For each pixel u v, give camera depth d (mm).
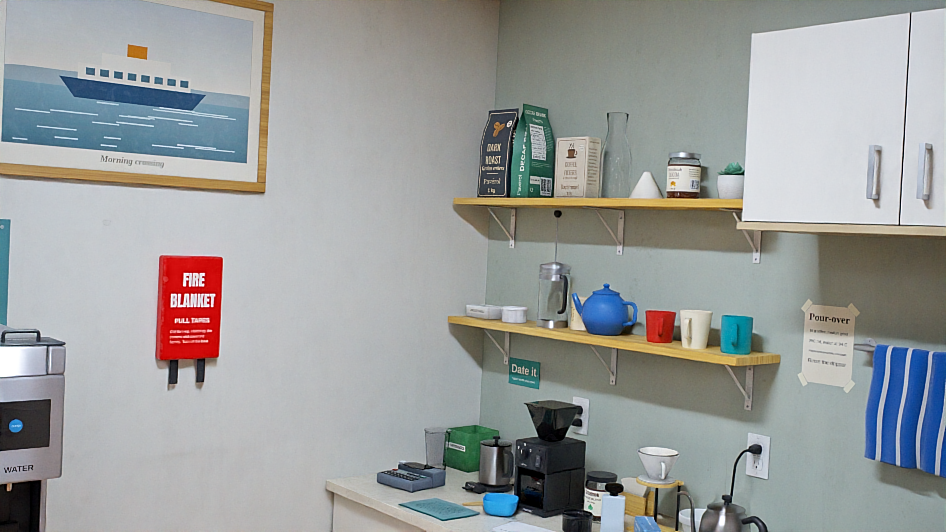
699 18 2913
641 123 3071
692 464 2901
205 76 2859
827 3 2603
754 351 2737
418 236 3397
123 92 2711
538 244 3401
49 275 2628
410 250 3378
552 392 3337
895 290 2451
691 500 2575
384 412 3343
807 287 2633
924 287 2396
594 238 3208
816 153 2233
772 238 2716
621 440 3106
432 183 3423
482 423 3600
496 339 3552
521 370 3447
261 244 3021
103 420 2739
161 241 2820
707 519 2466
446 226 3472
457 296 3519
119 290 2750
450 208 3479
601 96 3197
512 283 3495
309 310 3139
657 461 2730
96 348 2717
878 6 2497
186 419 2895
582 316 3018
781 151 2300
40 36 2565
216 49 2876
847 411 2540
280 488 3105
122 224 2746
